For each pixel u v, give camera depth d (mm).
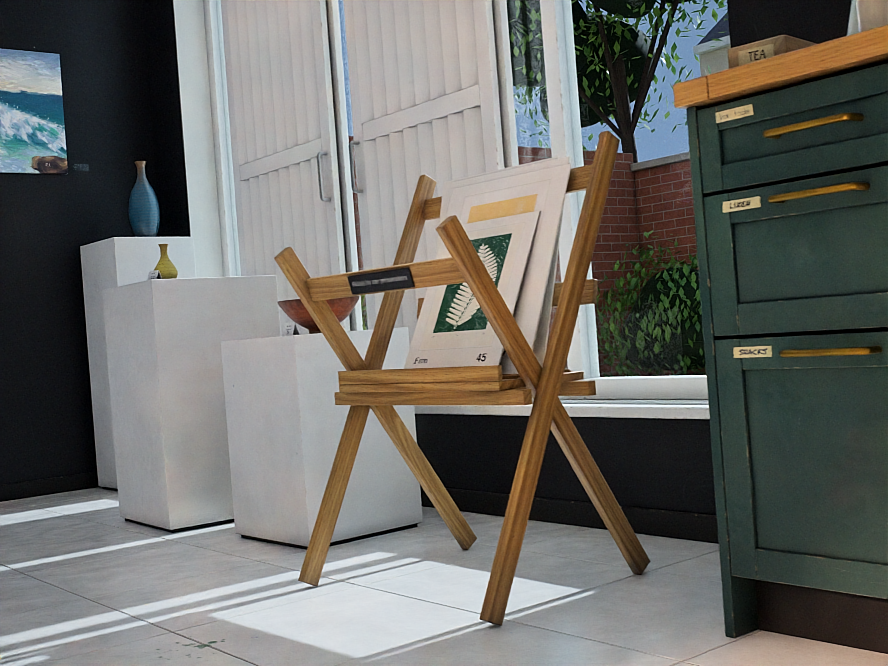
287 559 2747
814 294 1656
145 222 4417
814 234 1650
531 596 2188
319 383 2865
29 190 4449
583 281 2180
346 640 1971
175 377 3287
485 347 2271
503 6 3111
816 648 1717
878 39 1523
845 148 1594
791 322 1682
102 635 2131
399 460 3026
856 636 1699
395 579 2434
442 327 2403
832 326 1628
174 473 3272
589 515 2858
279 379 2884
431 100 3310
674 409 2599
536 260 2284
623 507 2765
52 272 4493
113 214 4668
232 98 4263
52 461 4457
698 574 2264
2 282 4365
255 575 2585
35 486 4397
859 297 1591
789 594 1790
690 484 2610
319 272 3847
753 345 1739
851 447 1623
